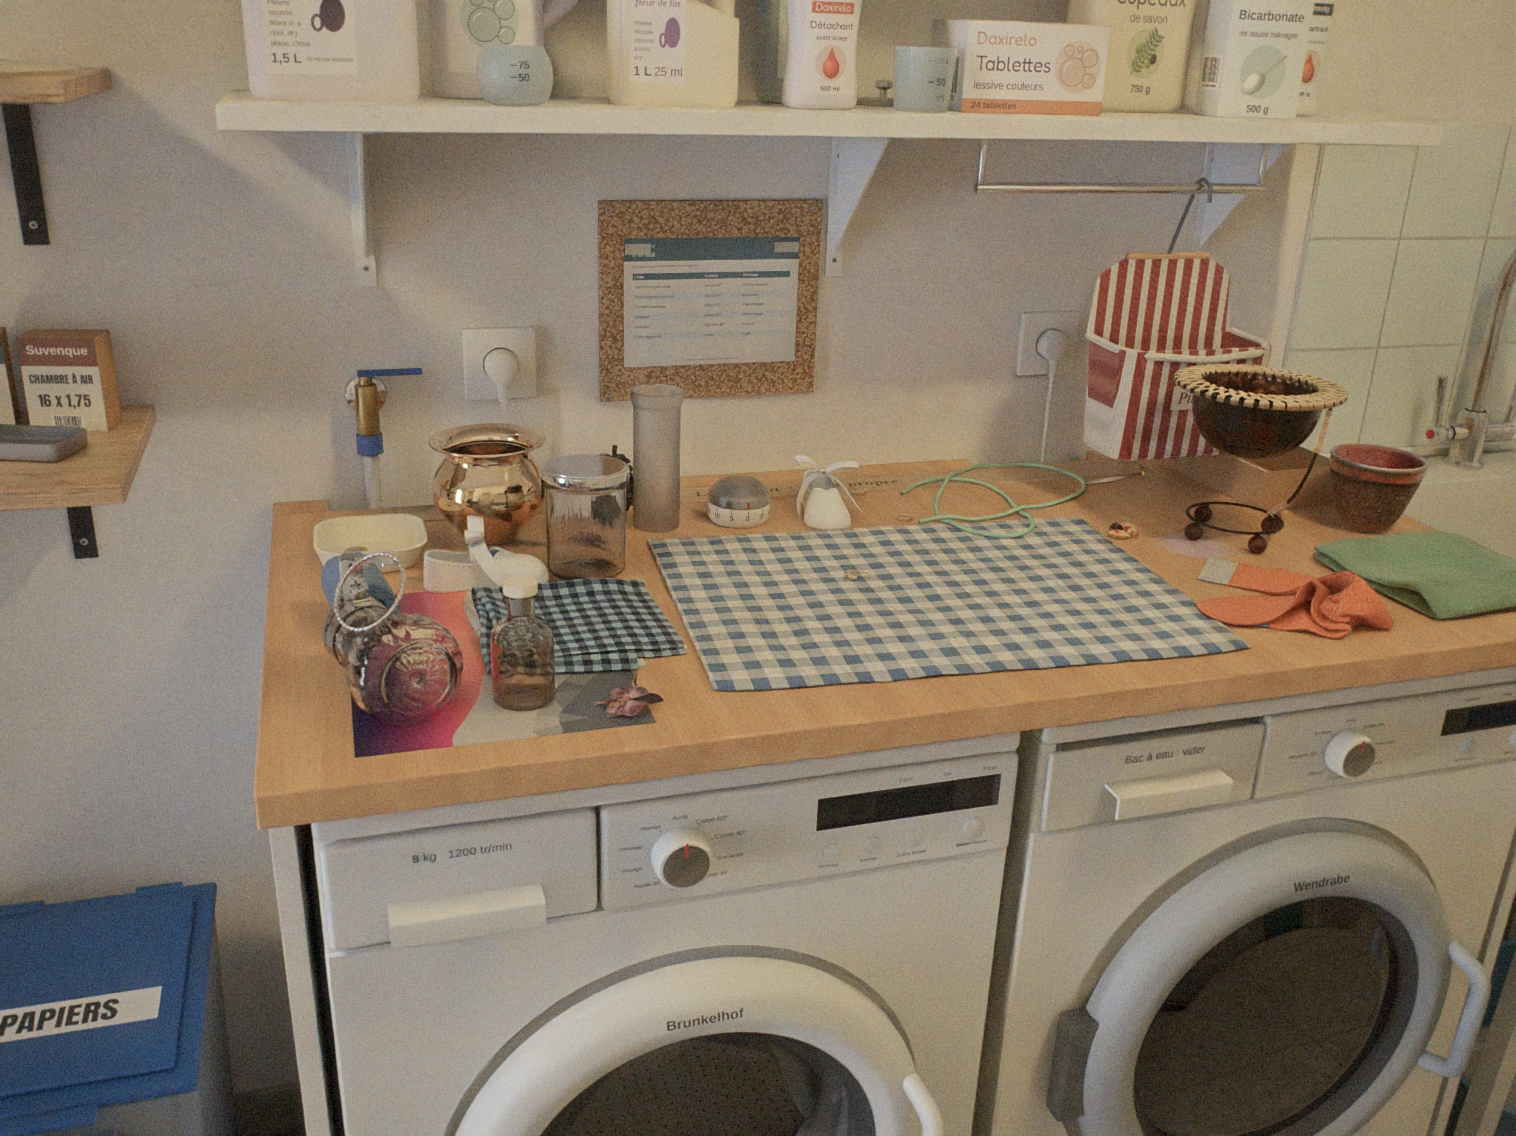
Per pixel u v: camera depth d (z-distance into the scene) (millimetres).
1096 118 1364
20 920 1499
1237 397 1361
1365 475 1479
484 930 1043
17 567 1448
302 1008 1060
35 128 1303
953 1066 1296
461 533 1398
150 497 1463
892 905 1198
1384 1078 1440
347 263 1436
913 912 1208
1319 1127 1446
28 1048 1303
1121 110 1506
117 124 1323
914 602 1287
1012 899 1264
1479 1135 1680
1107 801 1224
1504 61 1778
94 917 1498
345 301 1450
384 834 1027
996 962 1308
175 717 1562
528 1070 1102
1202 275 1578
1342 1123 1446
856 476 1661
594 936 1113
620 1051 1105
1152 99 1511
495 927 1045
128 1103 1269
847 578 1333
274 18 1158
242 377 1446
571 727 1039
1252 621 1256
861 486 1622
